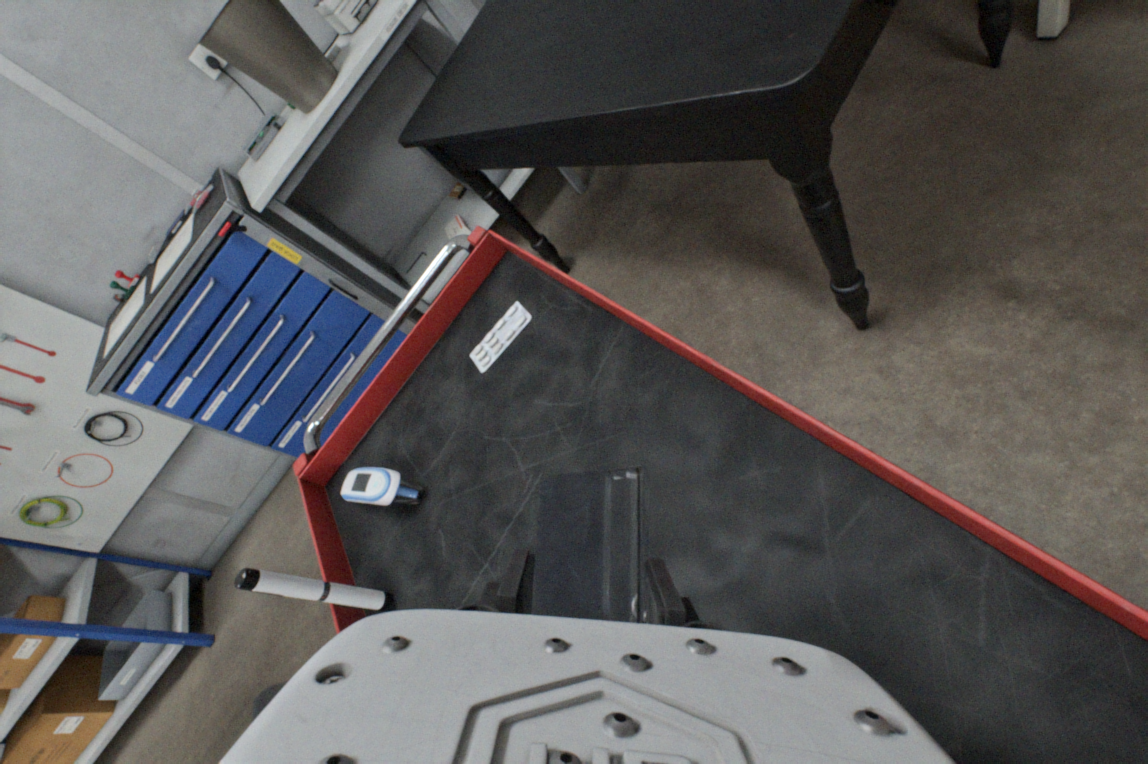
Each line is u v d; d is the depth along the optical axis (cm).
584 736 6.7
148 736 235.9
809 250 137.8
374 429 73.3
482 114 120.4
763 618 34.0
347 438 73.0
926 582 29.8
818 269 133.8
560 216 215.1
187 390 167.4
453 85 141.1
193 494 247.1
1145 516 81.5
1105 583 81.0
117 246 189.3
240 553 257.9
